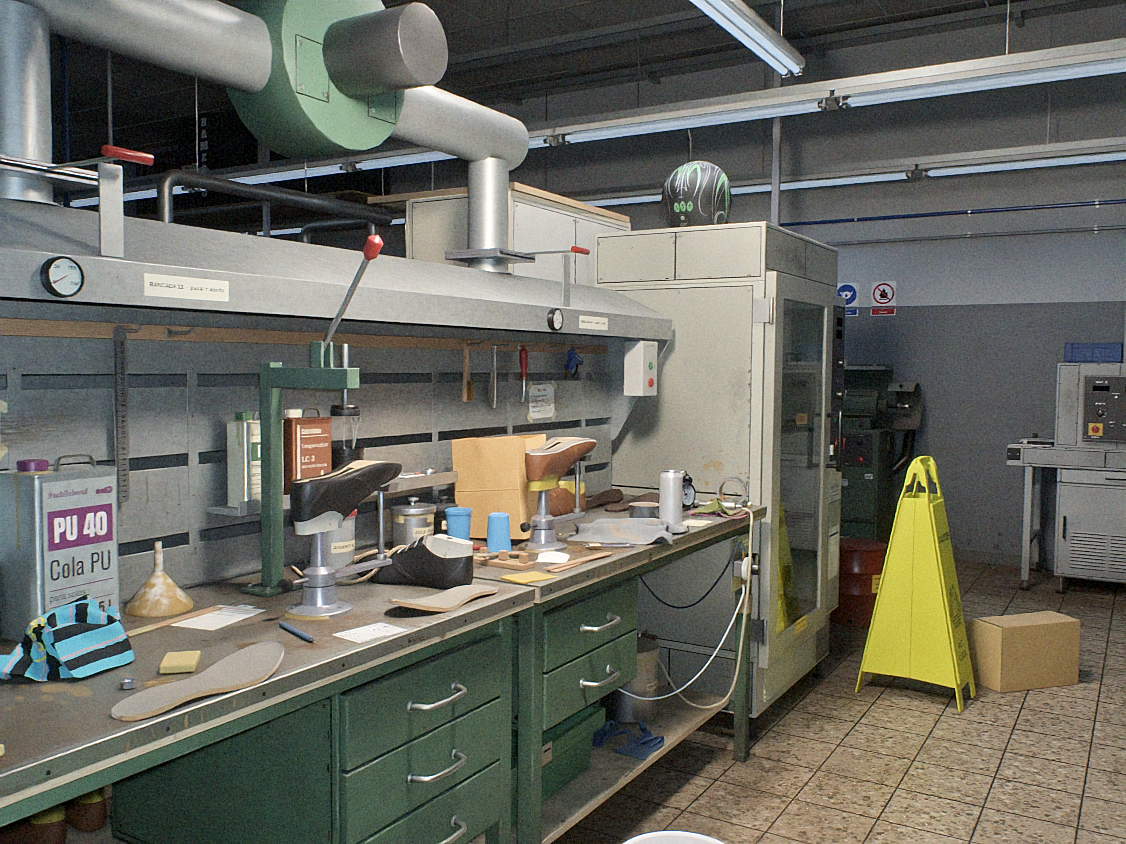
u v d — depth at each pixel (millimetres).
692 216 3490
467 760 1882
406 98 2450
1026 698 3881
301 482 1744
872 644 3892
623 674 2438
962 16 6326
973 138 6509
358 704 1613
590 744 2658
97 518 1657
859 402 6477
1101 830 2772
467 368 2702
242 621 1728
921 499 3777
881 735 3477
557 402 3176
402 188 9060
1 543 1600
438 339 2616
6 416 1646
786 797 2969
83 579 1637
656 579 3557
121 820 1917
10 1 1629
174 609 1772
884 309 6855
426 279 2366
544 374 3349
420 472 2534
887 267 6834
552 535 2427
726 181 3537
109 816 2399
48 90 1697
